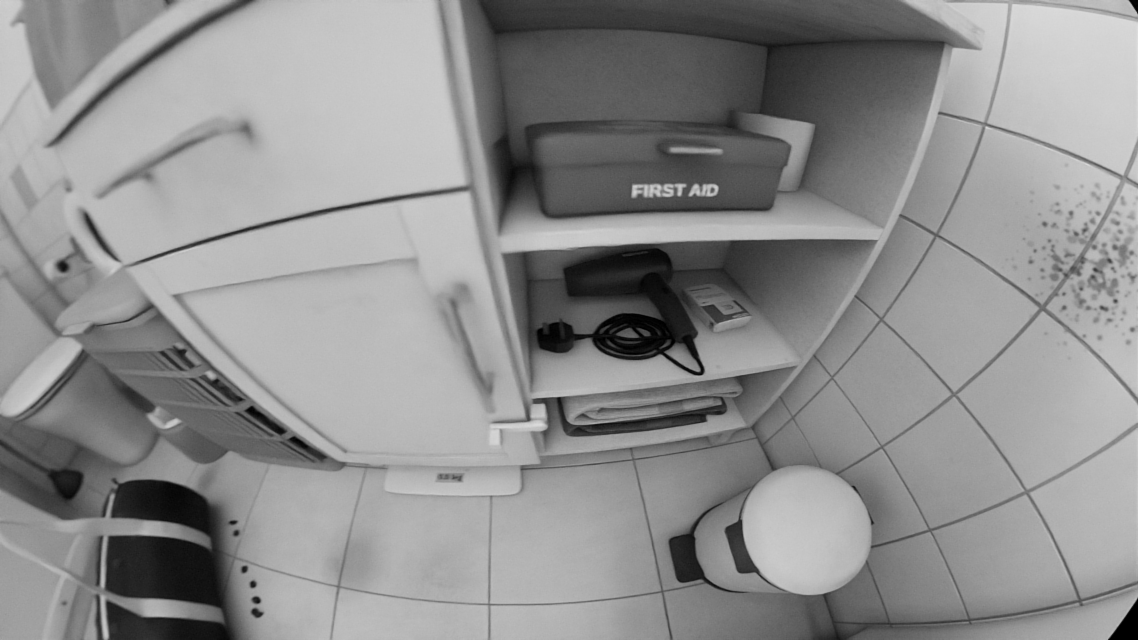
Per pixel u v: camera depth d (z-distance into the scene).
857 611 0.235
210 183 0.161
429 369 0.333
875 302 0.331
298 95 0.136
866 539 0.229
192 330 0.263
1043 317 0.110
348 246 0.214
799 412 0.496
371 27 0.116
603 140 0.214
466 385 0.357
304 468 0.614
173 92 0.109
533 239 0.243
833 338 0.417
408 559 0.462
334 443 0.482
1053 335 0.100
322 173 0.173
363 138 0.162
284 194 0.179
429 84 0.145
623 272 0.501
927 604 0.138
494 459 0.513
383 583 0.416
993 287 0.164
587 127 0.253
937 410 0.227
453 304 0.210
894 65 0.160
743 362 0.404
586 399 0.492
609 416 0.504
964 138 0.159
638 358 0.423
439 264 0.232
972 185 0.167
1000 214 0.144
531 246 0.247
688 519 0.506
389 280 0.248
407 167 0.179
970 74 0.119
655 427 0.551
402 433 0.449
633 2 0.207
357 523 0.516
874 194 0.242
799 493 0.299
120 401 0.511
